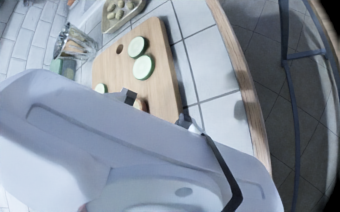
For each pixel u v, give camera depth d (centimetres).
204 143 11.1
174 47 27.2
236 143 19.7
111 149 7.3
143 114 10.7
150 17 29.1
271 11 89.5
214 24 23.1
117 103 10.4
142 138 8.6
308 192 64.0
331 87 62.6
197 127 15.0
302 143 73.6
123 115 9.6
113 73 33.3
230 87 21.0
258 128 18.1
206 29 23.9
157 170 5.5
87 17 51.6
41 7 56.3
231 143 20.1
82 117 7.8
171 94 24.3
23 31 48.4
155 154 8.2
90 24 48.9
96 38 44.1
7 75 42.0
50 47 59.1
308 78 74.0
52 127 6.5
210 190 5.7
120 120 9.1
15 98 5.8
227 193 8.0
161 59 26.2
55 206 5.1
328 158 59.6
